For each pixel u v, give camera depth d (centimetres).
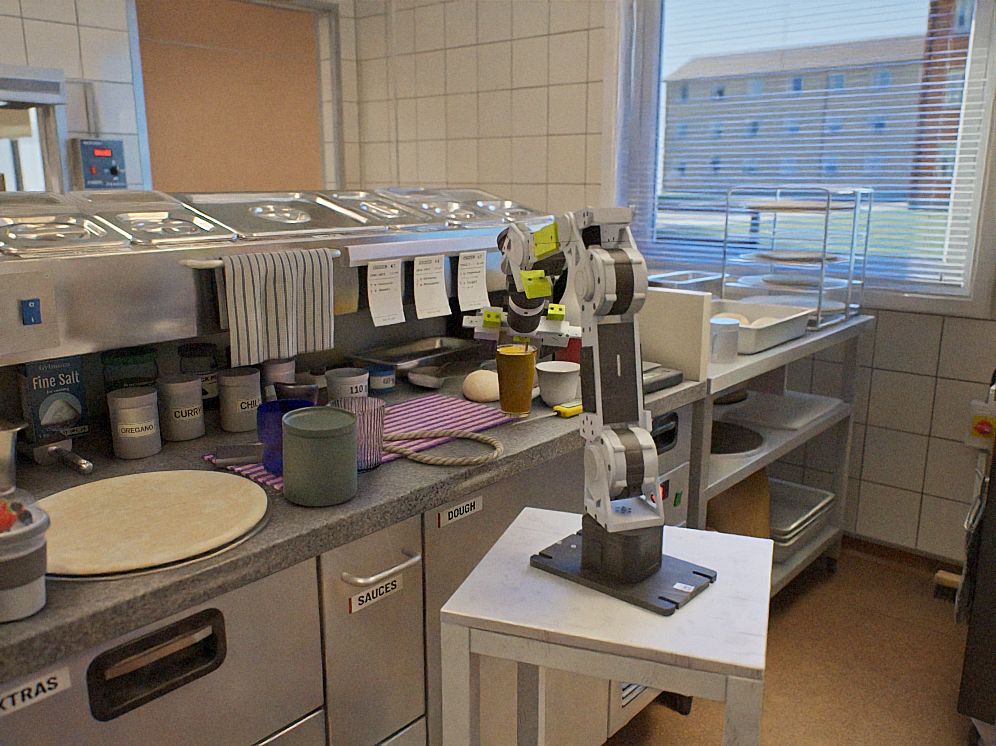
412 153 408.2
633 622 96.0
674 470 182.6
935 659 232.9
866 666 229.6
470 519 132.4
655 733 202.0
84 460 124.8
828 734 201.6
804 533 257.3
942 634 245.6
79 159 324.5
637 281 101.9
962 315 260.1
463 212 183.6
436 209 182.7
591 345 104.6
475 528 133.7
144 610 89.5
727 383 190.5
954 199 258.3
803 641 242.0
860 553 295.6
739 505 227.8
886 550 289.5
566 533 119.9
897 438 280.7
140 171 348.5
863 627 249.4
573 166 347.6
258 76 479.9
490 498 135.5
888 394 280.1
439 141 395.0
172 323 126.3
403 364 182.7
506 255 133.8
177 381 139.8
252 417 145.6
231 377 142.6
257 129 489.4
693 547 115.4
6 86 293.7
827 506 271.1
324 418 115.7
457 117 385.0
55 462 129.8
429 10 385.1
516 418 152.3
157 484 118.4
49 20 314.2
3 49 304.2
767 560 111.4
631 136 336.8
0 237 112.8
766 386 235.6
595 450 103.9
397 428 145.6
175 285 125.8
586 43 333.4
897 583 276.4
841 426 271.8
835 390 291.7
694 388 178.5
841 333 243.6
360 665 118.8
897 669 228.2
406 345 204.0
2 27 303.0
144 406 130.6
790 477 308.2
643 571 104.0
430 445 136.3
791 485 284.0
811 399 268.9
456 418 151.6
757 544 116.3
